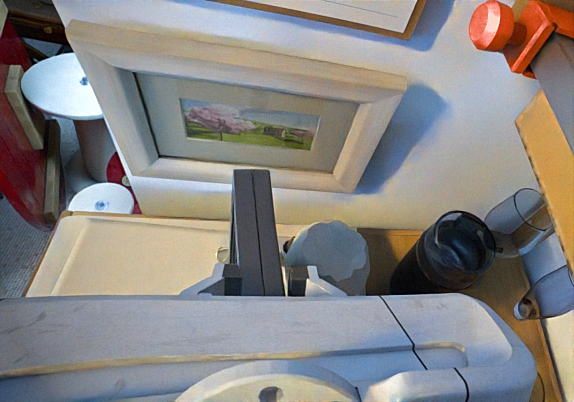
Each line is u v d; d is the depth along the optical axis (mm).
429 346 142
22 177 868
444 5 324
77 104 982
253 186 222
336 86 342
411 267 477
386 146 478
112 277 392
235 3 278
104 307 123
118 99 316
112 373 101
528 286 656
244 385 91
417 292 484
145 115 348
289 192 532
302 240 330
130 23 289
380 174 527
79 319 116
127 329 116
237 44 324
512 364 124
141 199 493
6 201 1167
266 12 304
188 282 419
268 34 321
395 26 318
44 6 1164
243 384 91
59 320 114
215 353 114
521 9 275
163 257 424
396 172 528
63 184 1236
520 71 277
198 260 437
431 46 360
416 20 318
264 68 312
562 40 252
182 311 130
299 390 97
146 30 297
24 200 844
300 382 97
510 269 663
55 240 396
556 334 612
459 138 485
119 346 108
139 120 348
